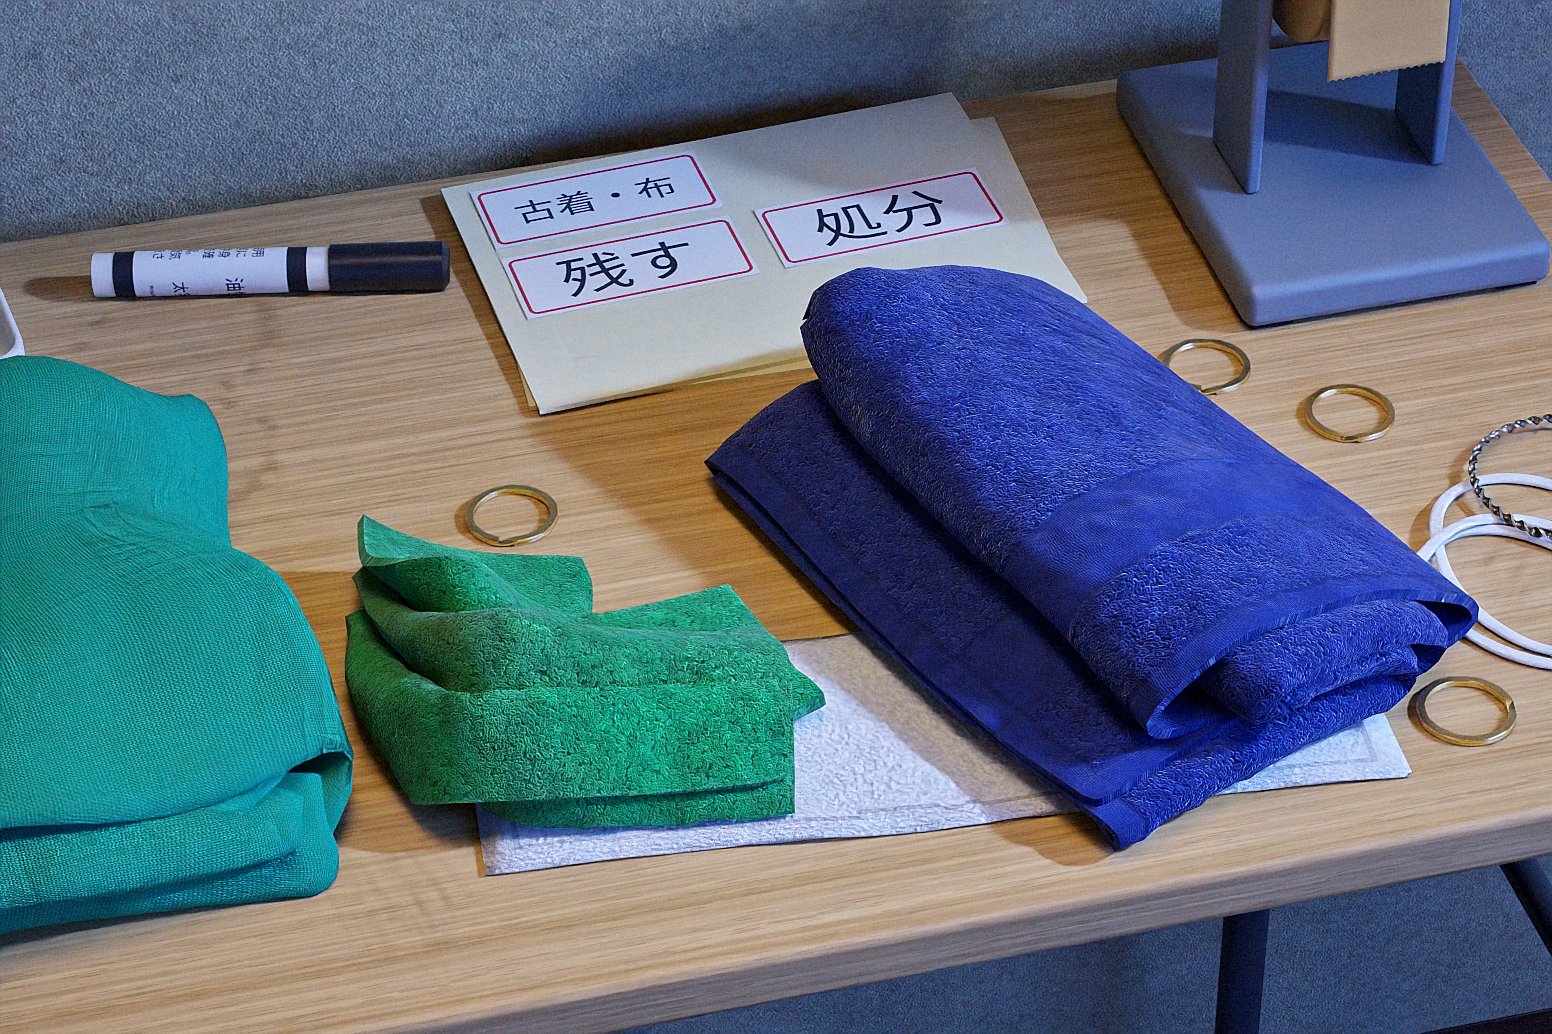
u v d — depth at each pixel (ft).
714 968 3.754
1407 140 4.773
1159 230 4.742
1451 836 3.892
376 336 4.592
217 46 4.788
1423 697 4.032
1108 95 4.989
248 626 3.980
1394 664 3.953
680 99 5.004
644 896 3.828
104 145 4.836
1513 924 6.418
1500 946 6.444
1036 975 6.209
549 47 4.907
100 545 4.071
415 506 4.331
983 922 3.803
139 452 4.170
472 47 4.879
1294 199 4.673
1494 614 4.150
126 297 4.665
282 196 4.947
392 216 4.795
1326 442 4.396
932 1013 6.204
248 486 4.366
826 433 4.271
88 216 4.894
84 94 4.784
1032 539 3.984
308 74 4.845
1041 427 4.096
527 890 3.838
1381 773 3.944
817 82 5.040
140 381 4.529
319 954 3.772
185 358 4.564
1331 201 4.669
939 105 4.941
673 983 3.748
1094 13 5.079
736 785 3.887
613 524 4.300
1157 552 3.934
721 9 4.934
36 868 3.734
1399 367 4.508
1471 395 4.463
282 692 3.922
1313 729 3.936
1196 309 4.608
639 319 4.586
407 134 4.935
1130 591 3.910
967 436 4.088
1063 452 4.064
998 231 4.718
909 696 4.052
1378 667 3.944
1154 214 4.770
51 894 3.724
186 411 4.297
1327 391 4.459
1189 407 4.250
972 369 4.164
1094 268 4.679
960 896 3.821
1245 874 3.852
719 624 4.131
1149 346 4.550
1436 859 3.906
